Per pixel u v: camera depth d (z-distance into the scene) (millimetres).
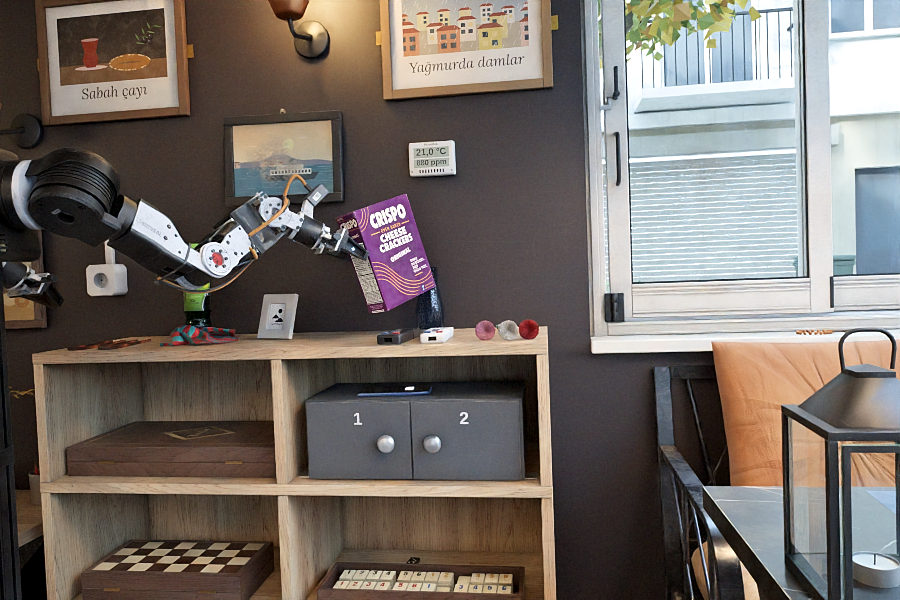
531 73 1559
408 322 1635
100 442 1469
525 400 1477
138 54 1695
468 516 1626
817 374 1347
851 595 540
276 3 1461
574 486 1594
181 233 1710
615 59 1606
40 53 1723
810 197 1556
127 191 1727
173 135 1703
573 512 1597
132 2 1692
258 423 1601
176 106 1686
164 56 1686
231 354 1332
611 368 1571
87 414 1525
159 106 1693
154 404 1731
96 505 1545
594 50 1606
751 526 750
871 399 562
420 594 1332
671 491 1481
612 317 1606
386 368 1640
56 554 1416
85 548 1504
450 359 1617
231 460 1387
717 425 1542
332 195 1621
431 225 1618
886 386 567
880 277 1577
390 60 1596
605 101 1602
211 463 1393
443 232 1614
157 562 1467
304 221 1277
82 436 1506
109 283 1689
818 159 1551
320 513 1514
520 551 1611
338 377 1658
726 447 1488
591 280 1629
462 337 1395
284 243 1672
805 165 1559
